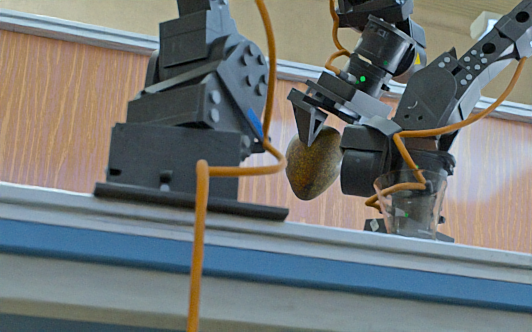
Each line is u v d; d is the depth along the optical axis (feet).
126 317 2.390
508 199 7.513
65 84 6.690
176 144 2.615
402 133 3.693
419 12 20.420
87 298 2.332
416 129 3.720
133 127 2.613
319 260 2.522
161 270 2.419
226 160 2.623
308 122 4.130
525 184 7.613
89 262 2.368
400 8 4.226
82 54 6.809
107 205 2.436
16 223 2.308
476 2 20.270
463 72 3.822
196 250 2.237
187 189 2.573
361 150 3.792
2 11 6.627
